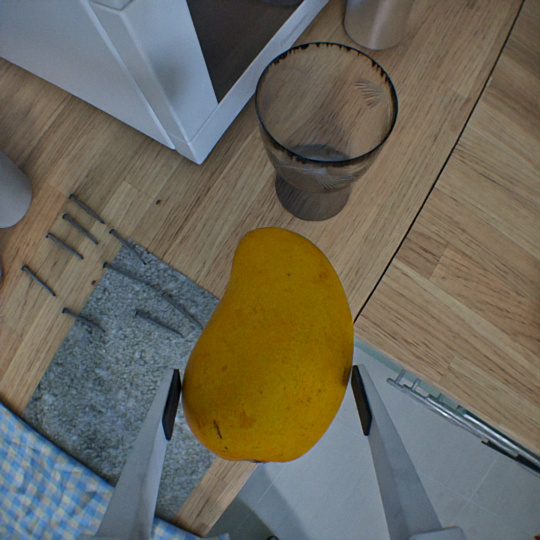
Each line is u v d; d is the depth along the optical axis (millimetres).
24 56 369
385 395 1223
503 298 363
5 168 354
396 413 1212
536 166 378
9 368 391
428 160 388
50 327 393
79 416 377
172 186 404
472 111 398
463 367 358
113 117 421
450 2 414
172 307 386
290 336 163
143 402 375
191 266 391
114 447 371
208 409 161
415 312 369
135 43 209
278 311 168
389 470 124
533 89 391
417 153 390
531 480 1134
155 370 378
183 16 225
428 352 363
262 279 178
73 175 415
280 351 160
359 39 395
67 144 421
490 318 362
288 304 170
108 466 368
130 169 410
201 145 364
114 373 381
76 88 379
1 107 439
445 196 382
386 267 380
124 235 400
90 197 409
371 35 379
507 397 349
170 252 394
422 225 379
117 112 378
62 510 362
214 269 389
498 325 360
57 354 388
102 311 390
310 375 160
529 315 358
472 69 399
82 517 356
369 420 150
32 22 257
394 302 372
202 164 404
